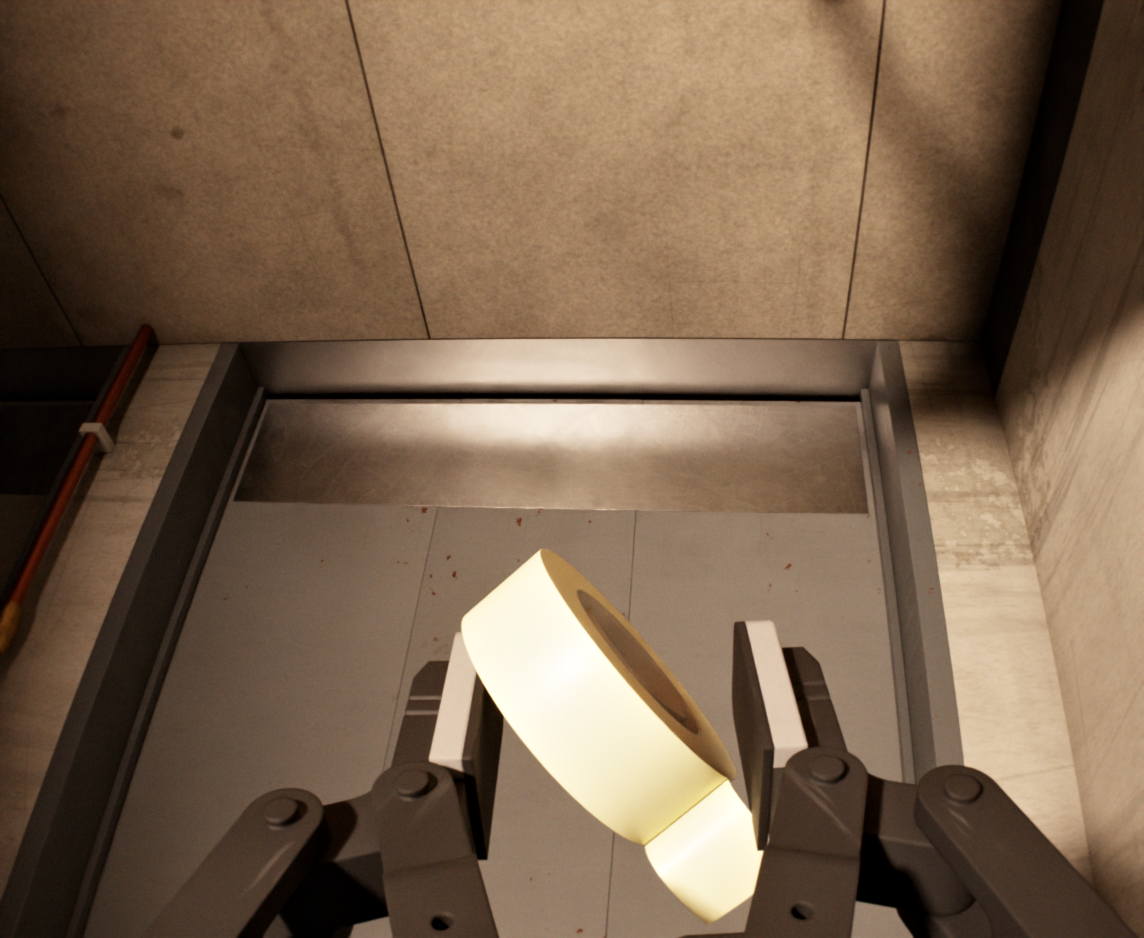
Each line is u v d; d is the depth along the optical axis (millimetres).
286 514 1431
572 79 1122
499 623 168
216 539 1412
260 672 1261
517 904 1039
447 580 1329
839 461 1395
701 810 163
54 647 1170
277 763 1174
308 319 1459
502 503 1405
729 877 159
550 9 1056
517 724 157
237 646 1290
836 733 151
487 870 1067
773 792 145
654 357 1452
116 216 1334
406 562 1355
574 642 158
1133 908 774
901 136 1129
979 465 1219
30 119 1213
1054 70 1011
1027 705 1002
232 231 1341
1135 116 813
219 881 123
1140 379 828
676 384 1490
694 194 1229
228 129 1212
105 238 1367
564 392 1527
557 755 155
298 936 137
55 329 1523
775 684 157
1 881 971
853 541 1306
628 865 1056
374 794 138
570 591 175
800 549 1306
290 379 1563
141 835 1121
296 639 1289
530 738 156
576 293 1374
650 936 1002
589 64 1105
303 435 1529
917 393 1308
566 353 1463
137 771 1178
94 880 1073
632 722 154
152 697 1231
